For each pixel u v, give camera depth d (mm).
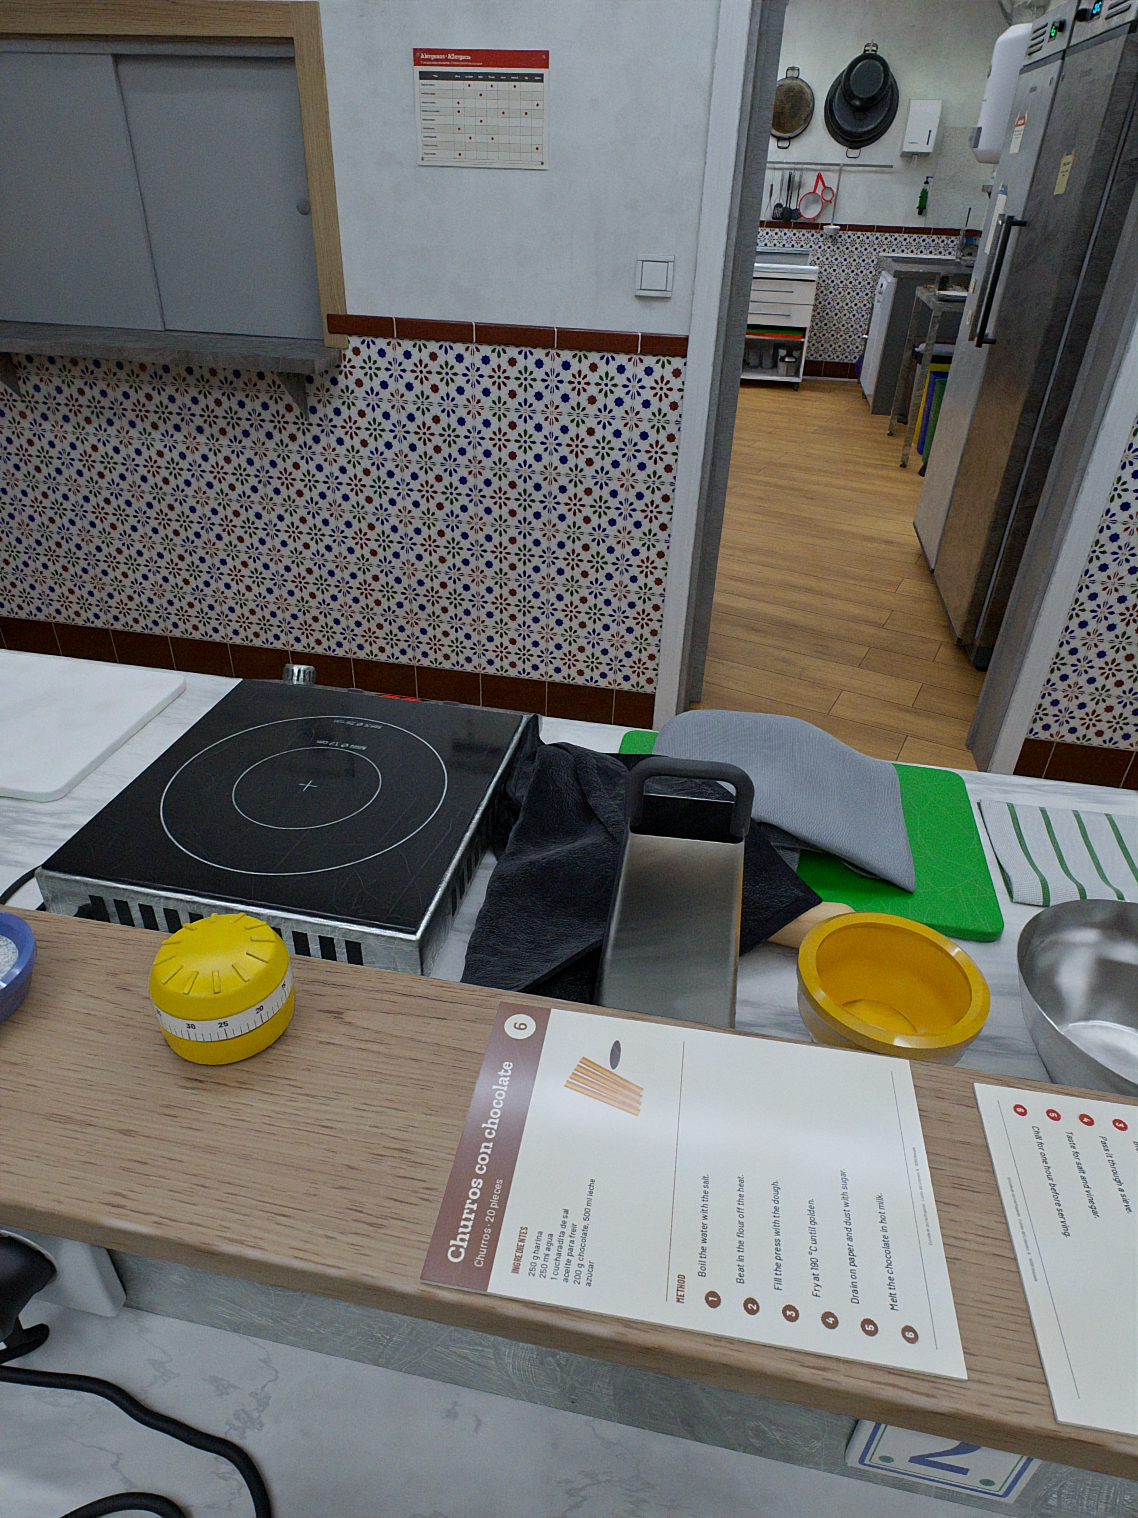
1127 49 2235
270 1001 450
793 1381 348
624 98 1948
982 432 3100
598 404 2276
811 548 4121
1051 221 2635
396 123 2052
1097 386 2092
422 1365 456
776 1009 675
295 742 837
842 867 795
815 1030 598
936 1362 350
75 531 2755
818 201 6831
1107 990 670
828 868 793
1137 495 2150
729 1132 431
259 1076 451
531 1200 400
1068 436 2238
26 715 966
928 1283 375
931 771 927
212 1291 458
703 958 575
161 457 2576
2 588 2916
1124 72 2258
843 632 3382
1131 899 769
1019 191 3030
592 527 2442
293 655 2834
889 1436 395
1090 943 668
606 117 1971
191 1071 453
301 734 848
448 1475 430
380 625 2722
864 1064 466
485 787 786
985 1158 425
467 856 733
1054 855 828
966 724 2843
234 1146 419
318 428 2445
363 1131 428
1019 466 2764
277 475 2537
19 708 978
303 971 510
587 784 811
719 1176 412
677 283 2110
